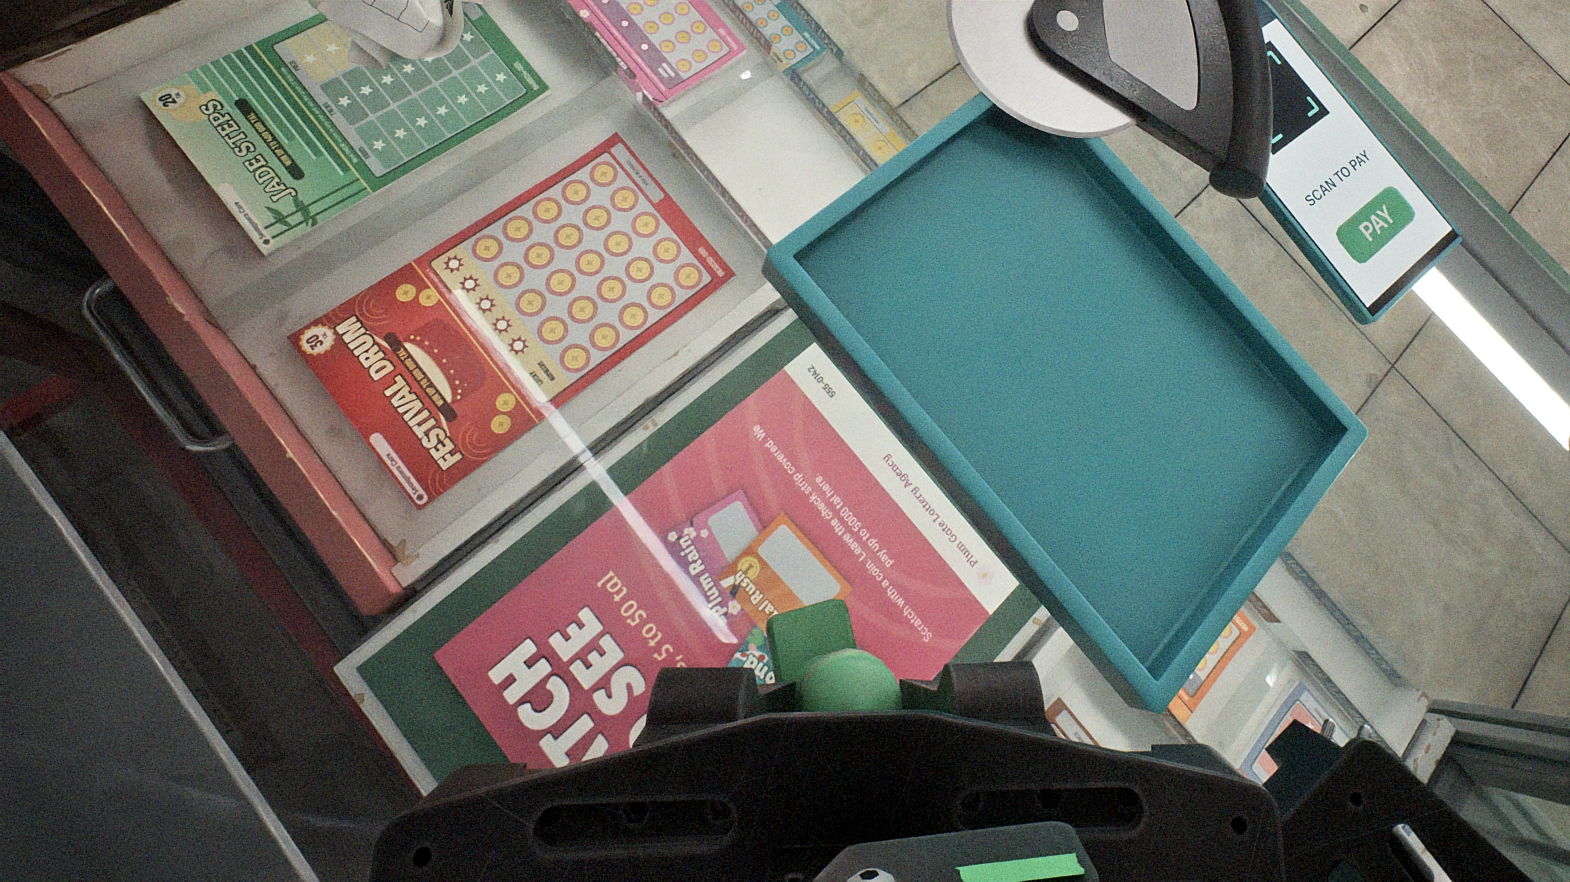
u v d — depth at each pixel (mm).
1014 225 369
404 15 320
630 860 156
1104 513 334
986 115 384
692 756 160
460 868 154
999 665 210
